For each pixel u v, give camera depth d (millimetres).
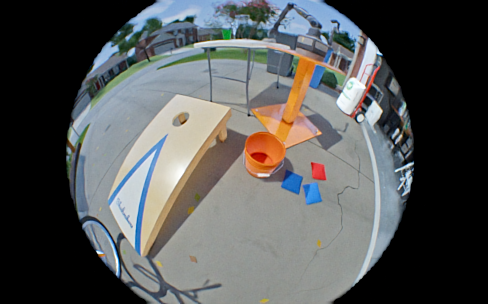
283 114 1132
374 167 862
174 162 621
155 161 632
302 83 748
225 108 774
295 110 1002
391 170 816
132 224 449
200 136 685
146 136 732
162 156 643
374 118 1287
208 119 740
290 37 1308
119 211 477
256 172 729
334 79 2144
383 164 890
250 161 663
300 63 658
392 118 1240
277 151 766
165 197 534
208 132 693
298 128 1105
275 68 2040
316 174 798
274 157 822
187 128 721
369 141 1148
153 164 623
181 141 680
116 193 536
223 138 945
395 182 670
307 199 693
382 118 1589
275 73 2141
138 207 503
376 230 416
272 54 1795
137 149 687
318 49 458
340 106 1508
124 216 466
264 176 775
